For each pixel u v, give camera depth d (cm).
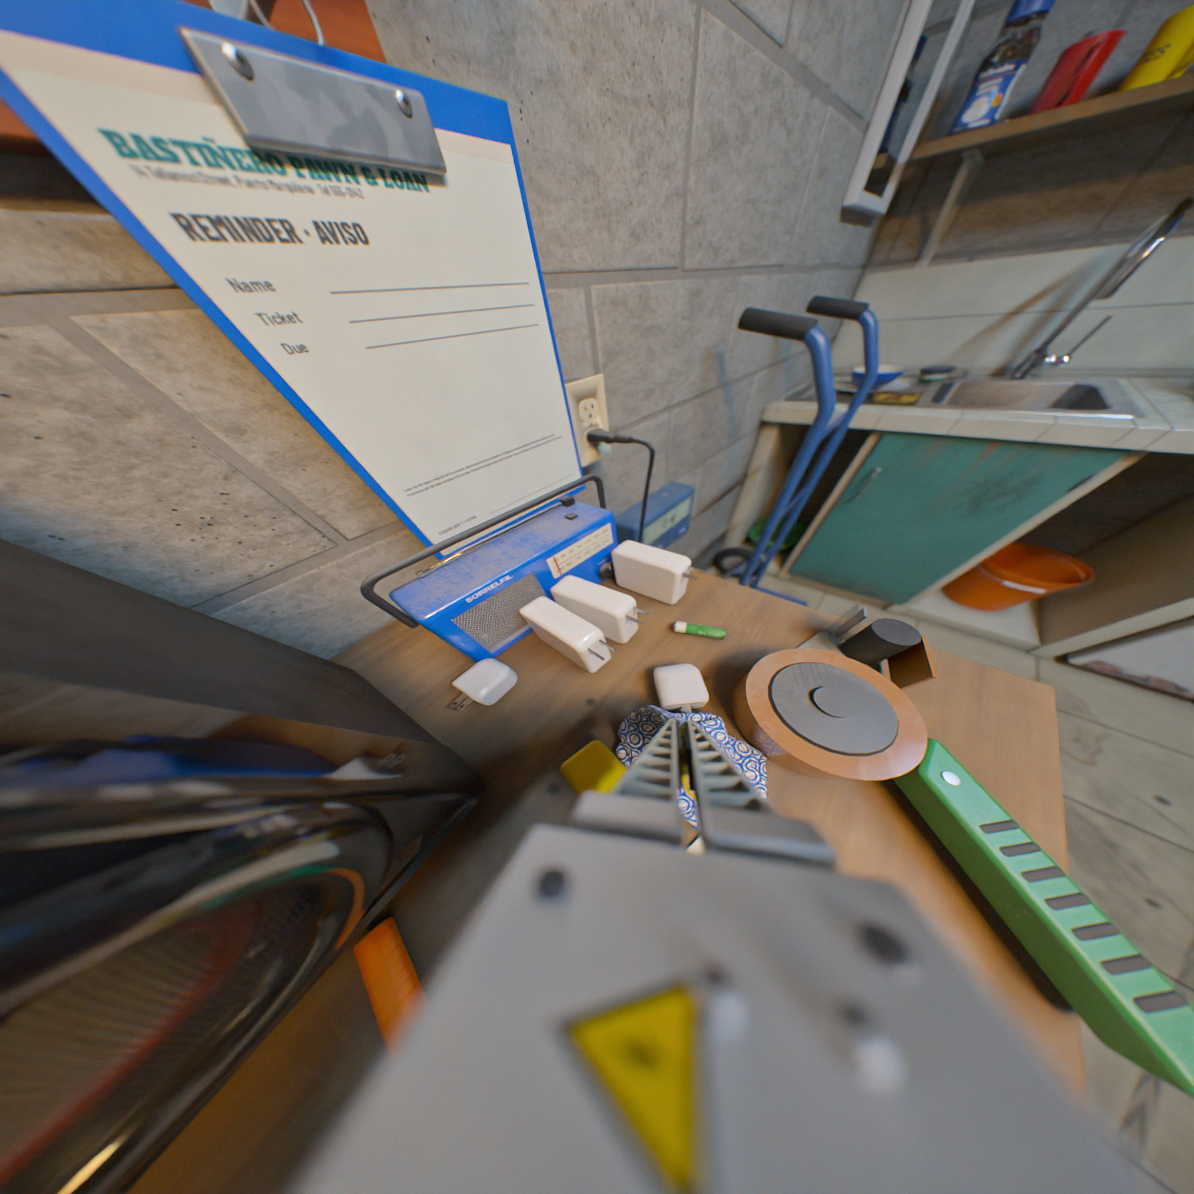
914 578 107.5
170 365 17.8
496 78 21.0
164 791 7.3
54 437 16.4
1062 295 78.7
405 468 24.4
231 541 23.5
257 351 16.4
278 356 16.9
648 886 5.4
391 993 15.3
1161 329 75.1
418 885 19.2
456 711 27.5
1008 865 14.9
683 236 39.2
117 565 20.2
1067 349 84.1
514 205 20.8
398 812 15.0
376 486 23.7
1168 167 63.0
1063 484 71.1
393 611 21.9
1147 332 76.3
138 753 7.7
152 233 12.8
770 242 52.6
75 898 6.1
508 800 22.1
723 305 52.3
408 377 21.5
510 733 25.7
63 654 9.6
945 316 90.9
